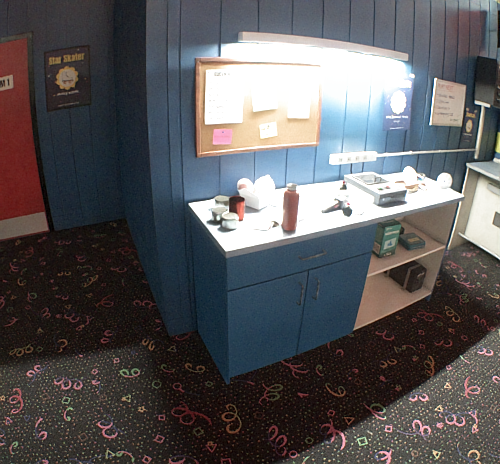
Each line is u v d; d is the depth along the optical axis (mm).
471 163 2863
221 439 1564
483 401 1615
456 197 2093
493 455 1255
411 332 2250
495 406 1556
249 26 1624
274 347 1891
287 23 1693
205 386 1881
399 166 2488
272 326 1807
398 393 1787
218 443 1541
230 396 1823
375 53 1910
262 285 1654
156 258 2058
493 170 2731
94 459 1364
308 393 1840
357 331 2293
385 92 2136
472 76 2492
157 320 2368
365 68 2012
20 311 2296
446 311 2423
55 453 1341
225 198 1811
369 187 1950
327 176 2230
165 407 1727
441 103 2401
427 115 2415
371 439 1526
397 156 2437
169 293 2096
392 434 1536
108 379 1861
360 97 2087
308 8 1697
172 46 1520
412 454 1399
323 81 1933
